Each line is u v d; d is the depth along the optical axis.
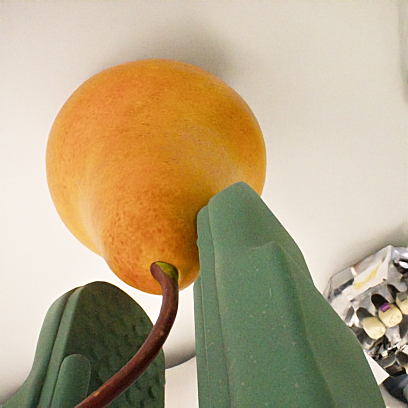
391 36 0.194
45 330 0.087
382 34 0.193
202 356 0.059
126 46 0.167
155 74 0.129
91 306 0.092
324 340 0.057
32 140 0.171
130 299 0.107
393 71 0.201
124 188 0.094
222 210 0.080
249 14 0.174
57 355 0.079
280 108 0.194
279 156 0.203
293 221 0.220
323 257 0.234
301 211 0.219
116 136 0.113
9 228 0.182
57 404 0.070
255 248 0.067
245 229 0.074
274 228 0.086
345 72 0.195
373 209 0.231
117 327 0.095
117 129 0.116
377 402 0.065
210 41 0.174
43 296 0.199
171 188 0.092
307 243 0.228
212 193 0.100
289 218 0.218
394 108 0.209
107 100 0.124
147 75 0.128
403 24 0.194
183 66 0.136
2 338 0.202
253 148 0.138
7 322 0.199
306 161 0.208
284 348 0.051
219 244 0.074
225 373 0.054
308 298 0.061
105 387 0.061
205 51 0.175
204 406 0.053
